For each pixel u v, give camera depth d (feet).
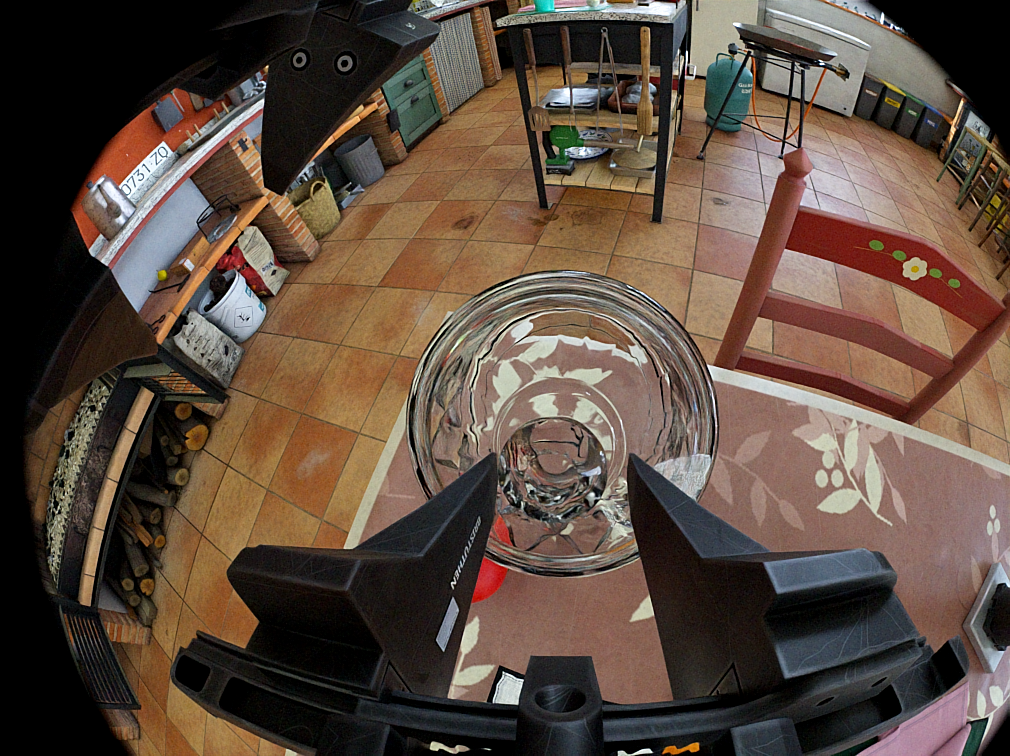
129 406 3.012
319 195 5.261
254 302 4.958
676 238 4.730
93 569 2.358
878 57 5.036
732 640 0.187
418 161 6.652
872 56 5.146
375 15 0.193
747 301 1.376
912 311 3.907
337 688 0.165
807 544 0.870
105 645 2.019
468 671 0.849
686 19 3.760
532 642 0.868
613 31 2.552
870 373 3.625
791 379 1.681
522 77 3.336
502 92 8.116
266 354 4.864
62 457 2.323
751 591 0.173
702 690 0.218
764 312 1.419
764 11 5.706
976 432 3.093
